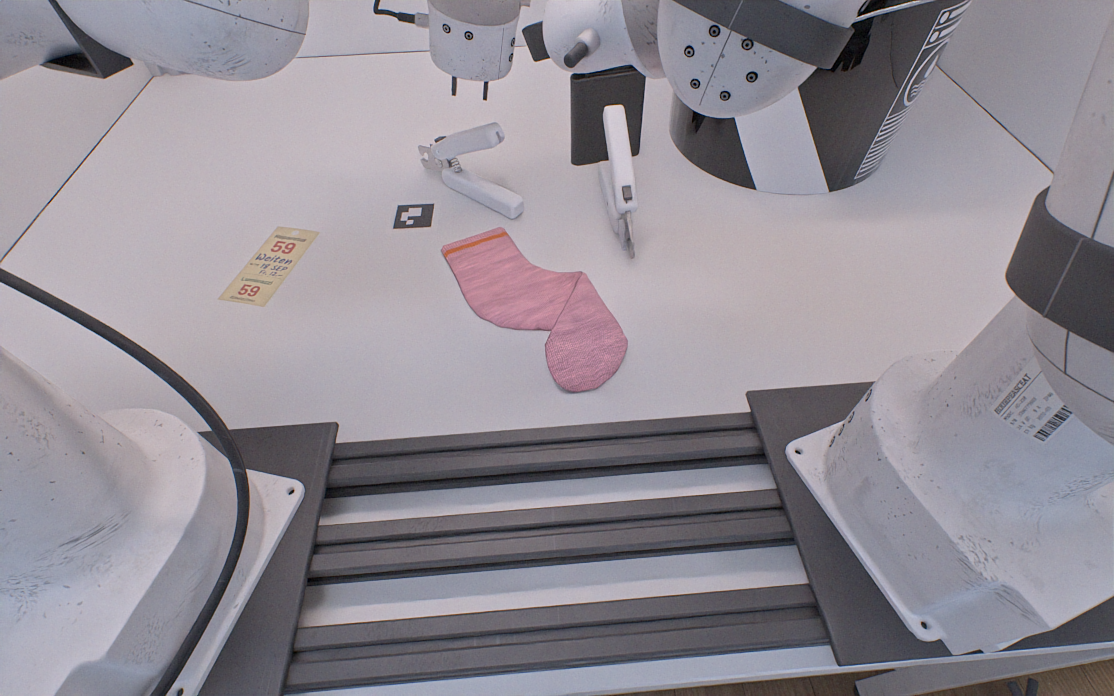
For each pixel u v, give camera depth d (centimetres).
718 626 30.5
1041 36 61.4
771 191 59.4
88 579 24.5
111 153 66.9
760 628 30.3
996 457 24.4
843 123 52.4
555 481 39.2
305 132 69.1
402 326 48.6
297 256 54.5
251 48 23.6
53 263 54.6
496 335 47.8
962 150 64.1
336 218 58.3
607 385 44.3
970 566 24.7
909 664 33.3
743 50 20.7
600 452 37.2
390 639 30.3
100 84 69.5
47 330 49.0
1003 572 24.3
